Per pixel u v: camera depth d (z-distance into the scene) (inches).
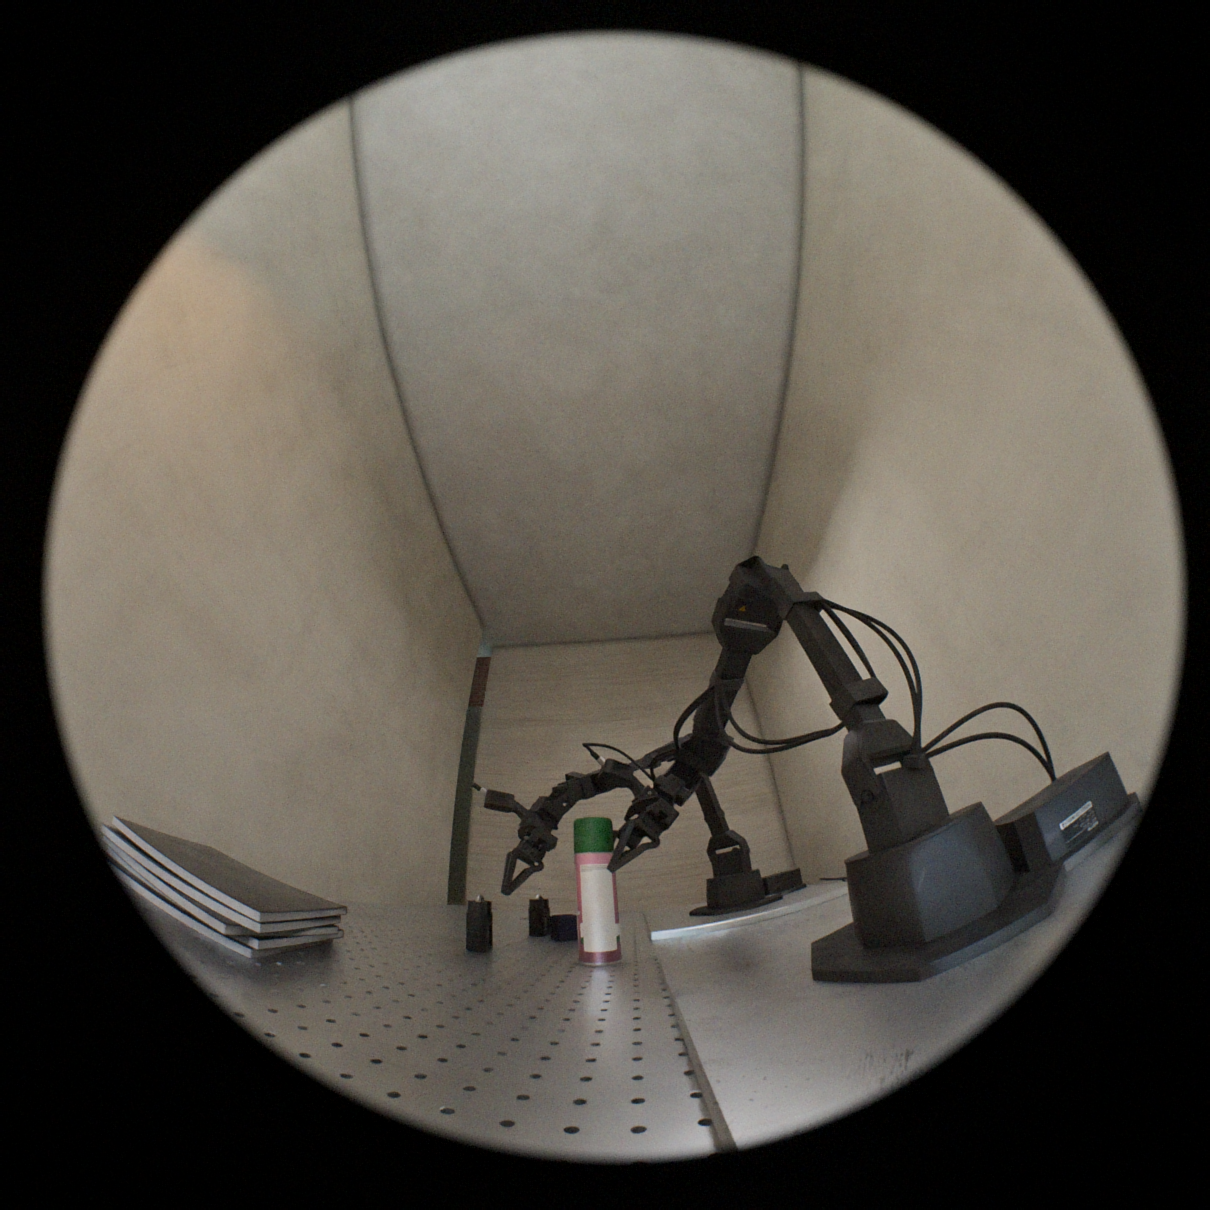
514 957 12.27
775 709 62.07
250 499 19.51
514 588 73.53
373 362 34.98
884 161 10.92
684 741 21.17
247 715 17.99
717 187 24.79
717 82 12.21
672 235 30.42
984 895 3.66
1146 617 5.28
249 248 10.57
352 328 28.85
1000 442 14.99
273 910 5.16
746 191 24.77
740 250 31.42
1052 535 12.03
